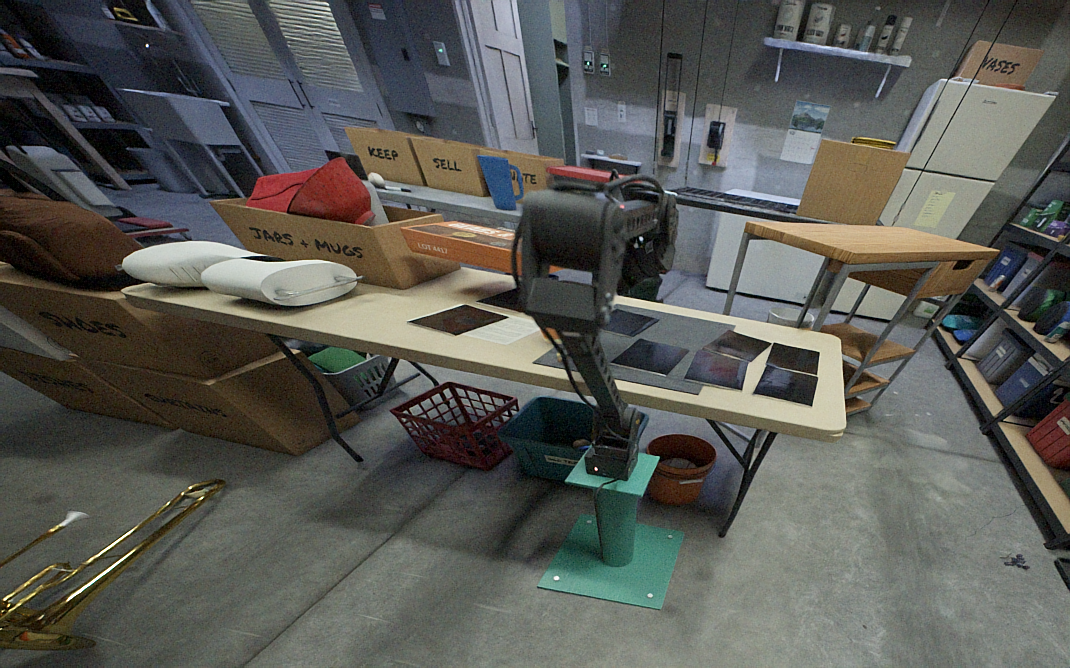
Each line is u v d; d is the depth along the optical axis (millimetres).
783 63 2787
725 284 3686
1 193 911
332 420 1348
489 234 1021
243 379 1248
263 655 981
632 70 2968
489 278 1243
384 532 1292
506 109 3596
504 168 1916
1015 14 2426
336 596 1114
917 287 1445
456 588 1176
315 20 3091
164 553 1147
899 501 1737
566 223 326
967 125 2474
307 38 3182
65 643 921
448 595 1157
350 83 3386
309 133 3776
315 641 1019
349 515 1326
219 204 949
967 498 1813
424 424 1380
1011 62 2422
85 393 1400
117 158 4034
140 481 1326
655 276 714
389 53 3094
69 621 909
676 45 2815
